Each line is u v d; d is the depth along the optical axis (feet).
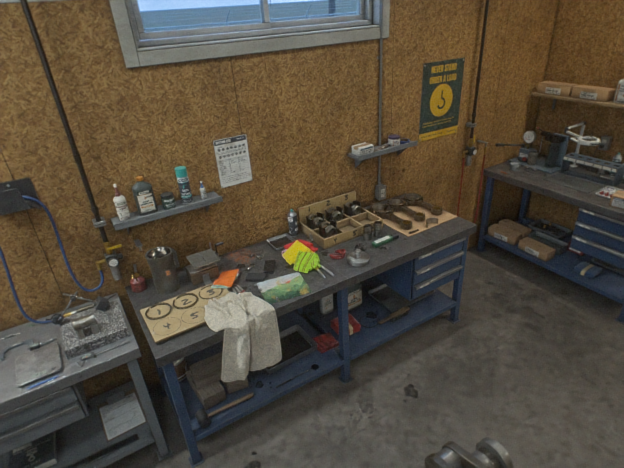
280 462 8.484
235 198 9.411
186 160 8.514
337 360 9.791
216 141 8.683
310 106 9.533
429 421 9.117
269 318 7.902
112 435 8.439
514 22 11.938
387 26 9.759
